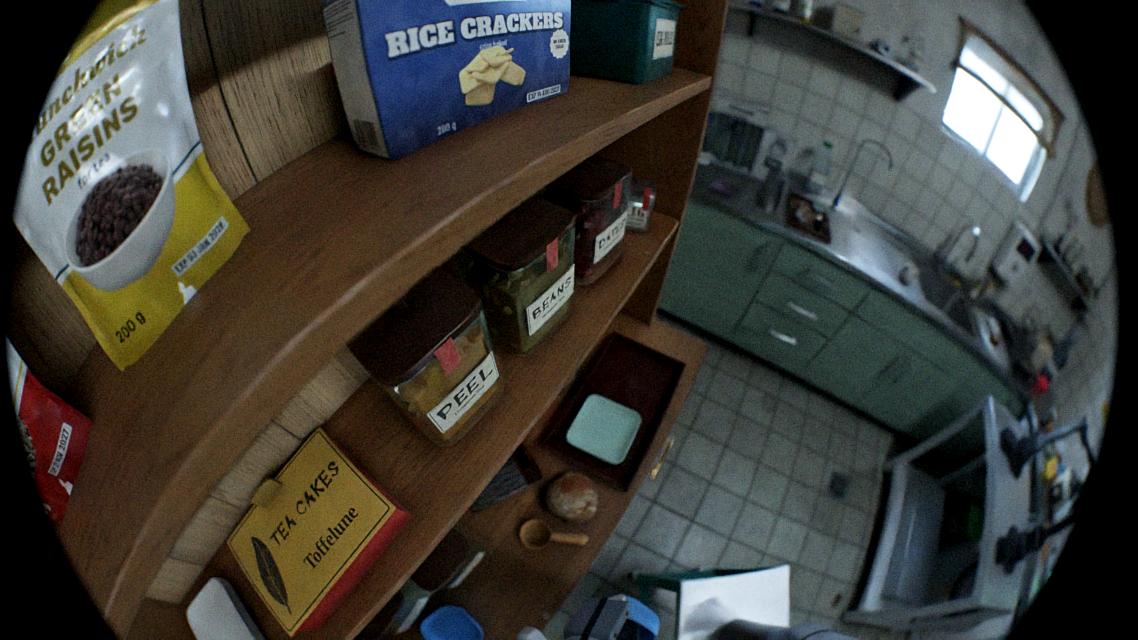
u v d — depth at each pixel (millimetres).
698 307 1687
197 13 69
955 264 975
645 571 1076
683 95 337
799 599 876
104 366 71
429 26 145
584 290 510
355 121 177
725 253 1393
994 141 519
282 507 233
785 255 1214
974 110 547
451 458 343
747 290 1440
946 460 1097
